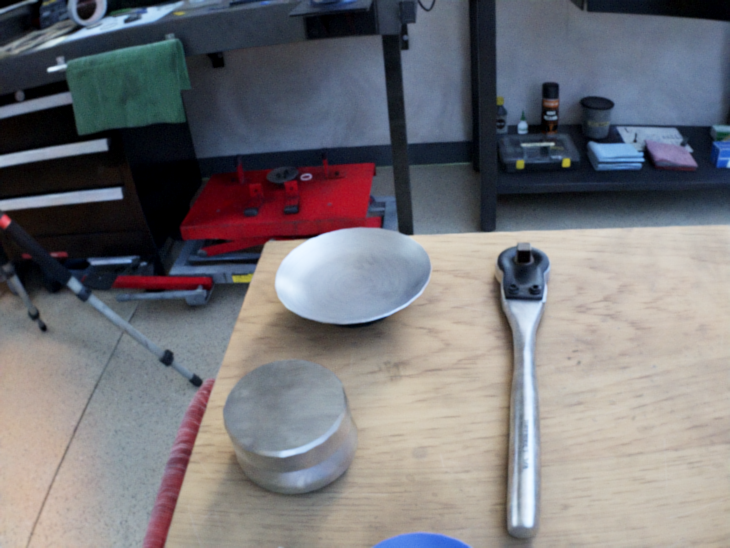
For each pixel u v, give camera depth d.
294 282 0.380
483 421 0.302
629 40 2.102
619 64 2.162
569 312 0.368
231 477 0.276
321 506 0.263
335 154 2.406
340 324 0.367
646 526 0.240
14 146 1.467
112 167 1.519
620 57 2.145
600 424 0.294
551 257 0.417
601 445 0.283
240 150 2.396
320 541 0.247
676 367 0.321
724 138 2.119
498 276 0.394
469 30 2.066
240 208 1.691
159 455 1.282
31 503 1.128
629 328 0.352
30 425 1.336
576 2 1.626
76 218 1.617
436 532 0.249
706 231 0.433
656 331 0.348
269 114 2.304
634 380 0.317
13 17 1.559
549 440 0.289
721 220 1.992
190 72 2.189
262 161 2.423
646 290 0.380
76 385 1.470
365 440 0.296
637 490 0.258
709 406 0.295
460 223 2.055
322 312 0.358
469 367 0.335
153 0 1.499
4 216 1.086
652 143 2.033
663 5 1.521
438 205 2.161
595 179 1.902
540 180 1.910
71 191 1.557
